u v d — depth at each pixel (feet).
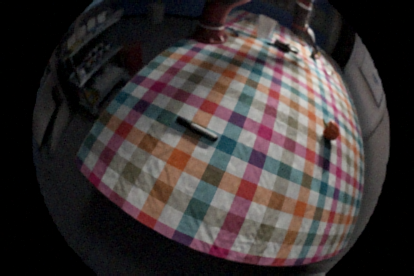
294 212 1.314
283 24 6.360
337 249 0.954
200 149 1.518
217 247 1.106
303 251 1.074
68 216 2.404
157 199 1.245
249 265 2.872
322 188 1.466
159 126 1.572
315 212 1.317
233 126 1.686
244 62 2.282
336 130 1.646
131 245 2.756
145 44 6.426
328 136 1.743
